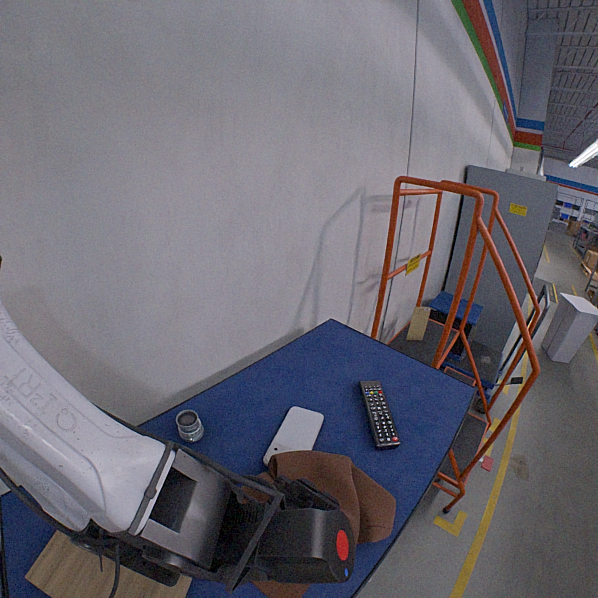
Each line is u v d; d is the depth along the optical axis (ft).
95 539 0.560
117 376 1.615
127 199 1.331
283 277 2.501
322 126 2.171
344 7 1.763
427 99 3.421
